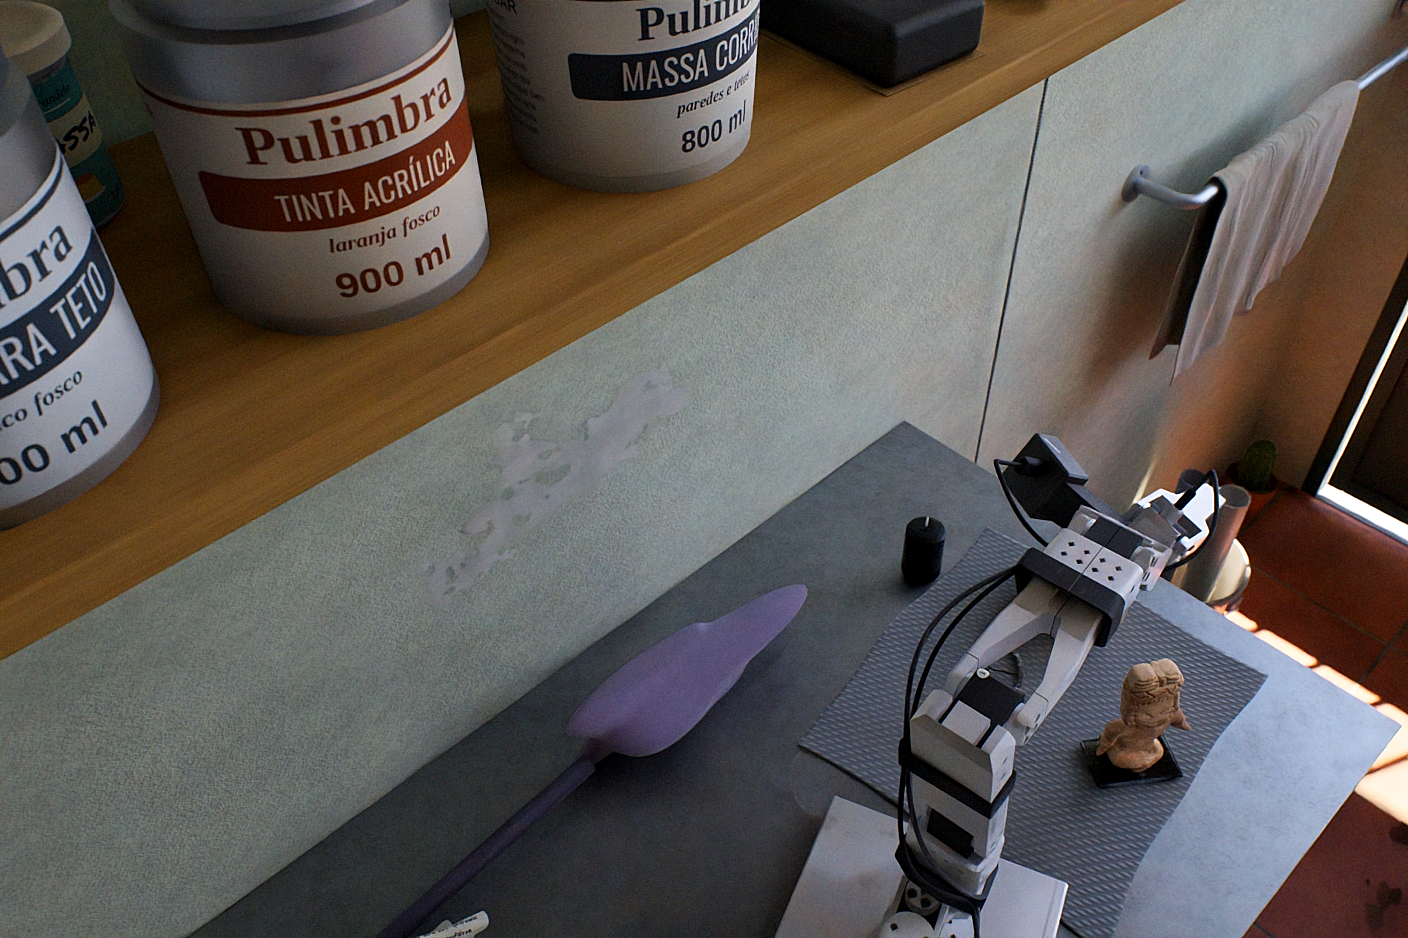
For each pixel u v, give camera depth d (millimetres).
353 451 404
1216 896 848
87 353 358
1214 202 1369
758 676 994
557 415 842
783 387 1031
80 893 754
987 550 1087
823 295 1002
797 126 531
